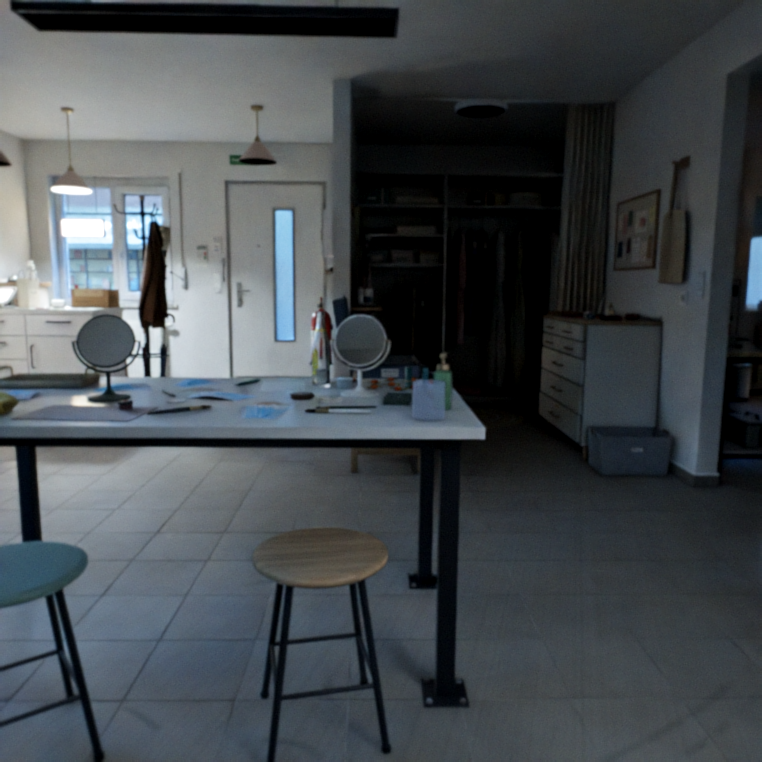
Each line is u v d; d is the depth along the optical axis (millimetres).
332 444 1652
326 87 4617
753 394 6858
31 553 1552
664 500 3417
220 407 1813
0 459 4095
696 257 3646
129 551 2698
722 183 3421
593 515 3179
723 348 3546
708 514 3209
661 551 2750
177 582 2422
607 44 3757
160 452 4301
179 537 2853
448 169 6477
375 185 6466
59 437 1565
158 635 2053
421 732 1617
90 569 2525
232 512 3174
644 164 4353
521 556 2685
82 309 4643
